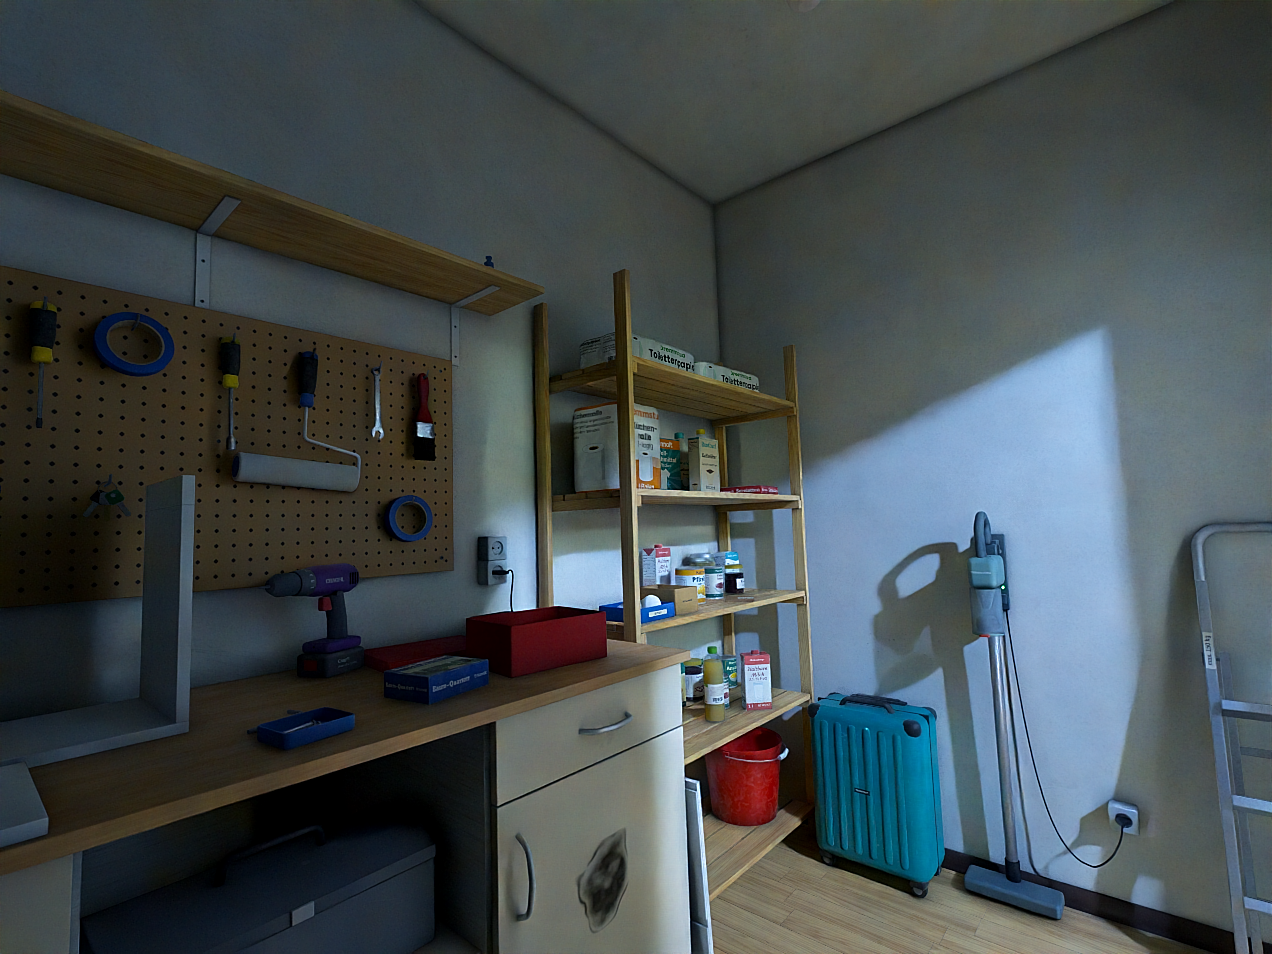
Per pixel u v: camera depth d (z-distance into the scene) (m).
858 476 2.261
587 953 1.084
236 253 1.276
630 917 1.172
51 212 1.063
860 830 1.950
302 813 1.267
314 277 1.393
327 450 1.367
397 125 1.581
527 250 1.886
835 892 1.895
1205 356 1.650
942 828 1.954
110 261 1.119
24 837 0.570
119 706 0.974
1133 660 1.724
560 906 1.046
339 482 1.320
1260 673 1.558
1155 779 1.683
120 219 1.134
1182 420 1.675
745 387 2.267
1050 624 1.855
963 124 2.071
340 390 1.399
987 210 2.012
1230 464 1.609
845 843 1.978
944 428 2.073
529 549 1.803
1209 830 1.609
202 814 1.139
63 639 1.033
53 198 1.066
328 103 1.448
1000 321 1.975
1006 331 1.963
